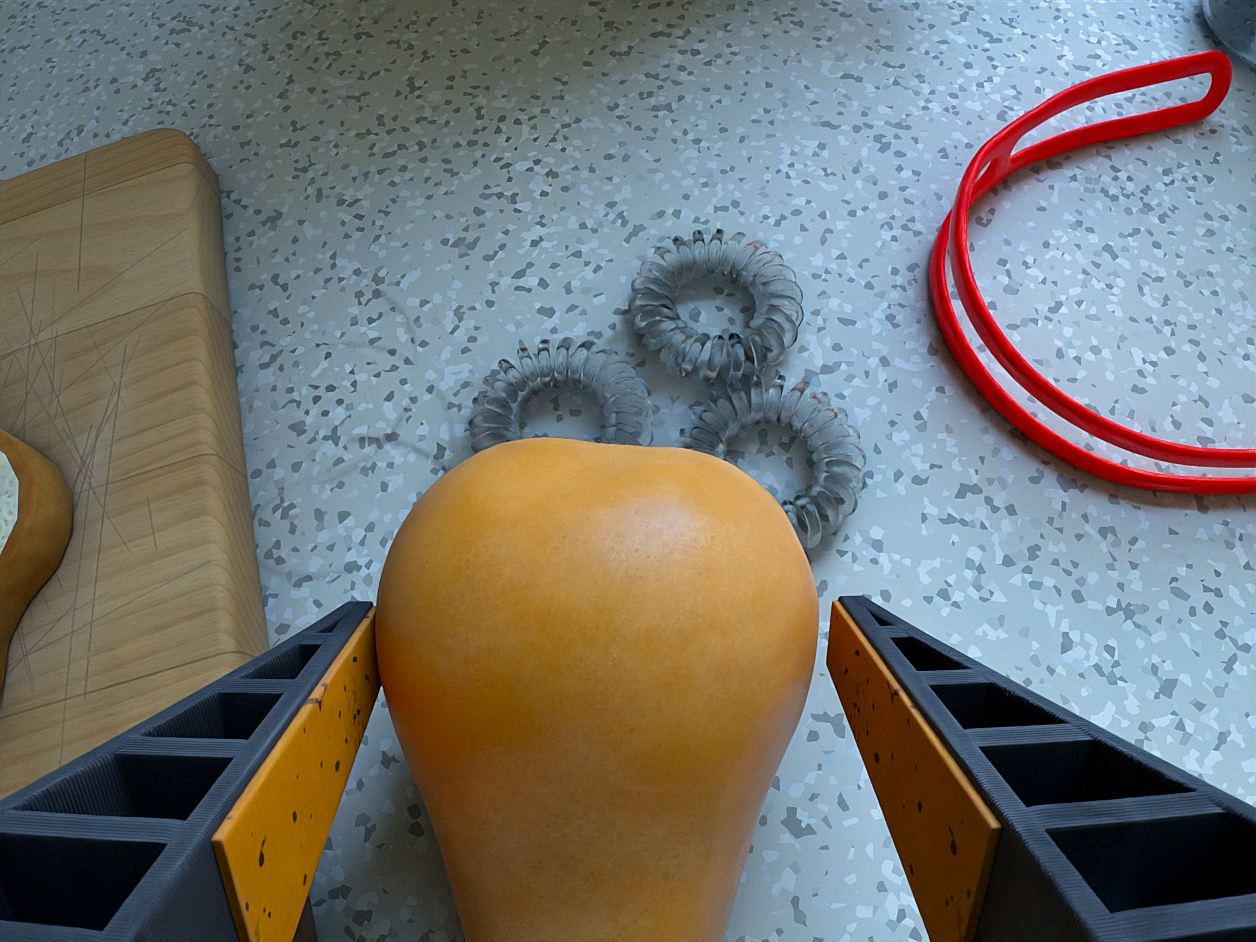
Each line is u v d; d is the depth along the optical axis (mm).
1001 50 220
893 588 162
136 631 147
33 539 145
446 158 211
